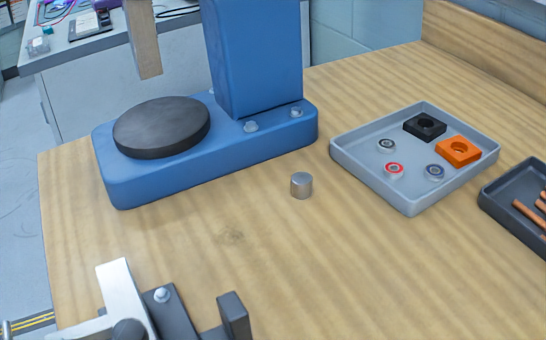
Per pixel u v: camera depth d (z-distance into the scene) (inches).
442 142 18.40
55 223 16.48
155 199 17.26
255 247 15.08
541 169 16.56
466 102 22.31
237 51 17.07
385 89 23.82
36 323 50.86
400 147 19.02
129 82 38.60
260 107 19.03
